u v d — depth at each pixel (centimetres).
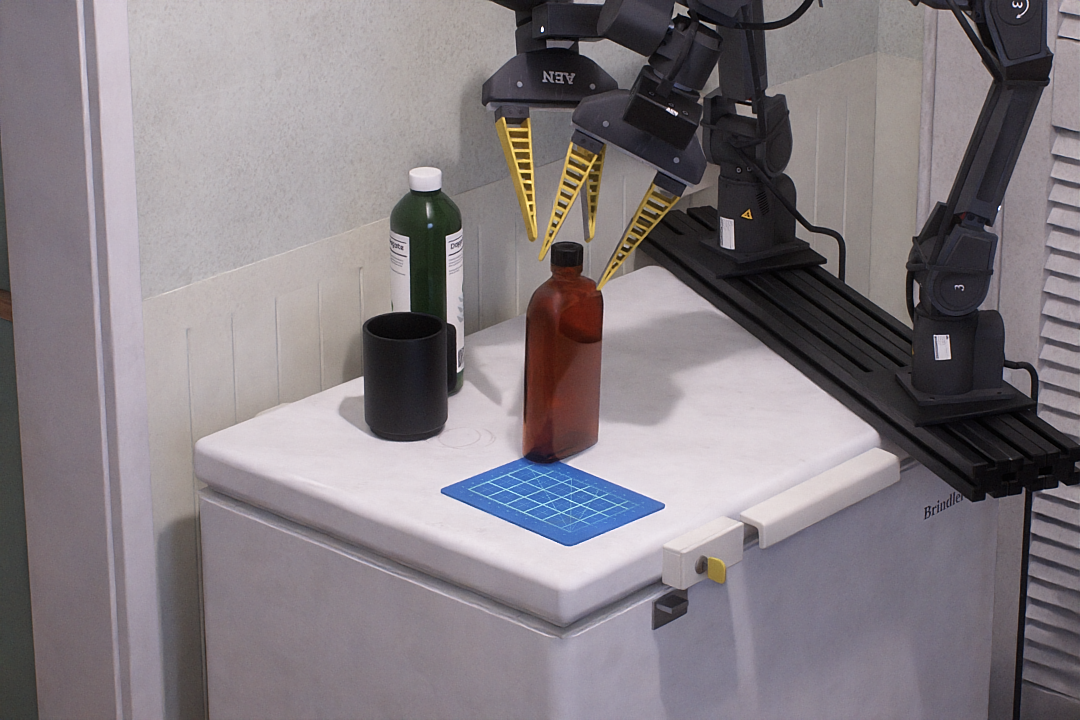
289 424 322.3
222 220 324.4
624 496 304.5
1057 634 412.0
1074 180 390.1
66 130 309.2
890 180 408.5
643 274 364.4
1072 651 410.0
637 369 336.5
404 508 302.6
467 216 352.3
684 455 314.6
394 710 308.3
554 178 362.1
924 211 403.1
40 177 314.1
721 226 356.3
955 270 309.3
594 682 294.6
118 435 318.0
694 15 298.2
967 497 304.1
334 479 309.1
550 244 307.6
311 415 324.5
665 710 304.2
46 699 337.8
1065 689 412.7
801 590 317.0
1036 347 400.2
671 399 328.5
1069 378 399.4
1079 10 383.3
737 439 318.5
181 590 332.5
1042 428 310.5
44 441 325.5
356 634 309.1
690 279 359.4
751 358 339.5
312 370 339.5
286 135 328.4
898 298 412.8
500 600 295.5
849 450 317.2
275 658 318.8
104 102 305.9
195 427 328.3
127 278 313.7
